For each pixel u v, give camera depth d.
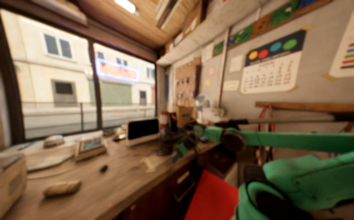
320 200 0.185
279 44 0.776
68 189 0.327
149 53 1.970
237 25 0.993
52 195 0.333
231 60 1.020
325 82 0.648
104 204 0.295
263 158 0.860
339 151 0.189
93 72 1.569
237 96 0.976
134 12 1.238
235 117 0.997
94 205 0.295
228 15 0.916
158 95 2.187
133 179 0.360
